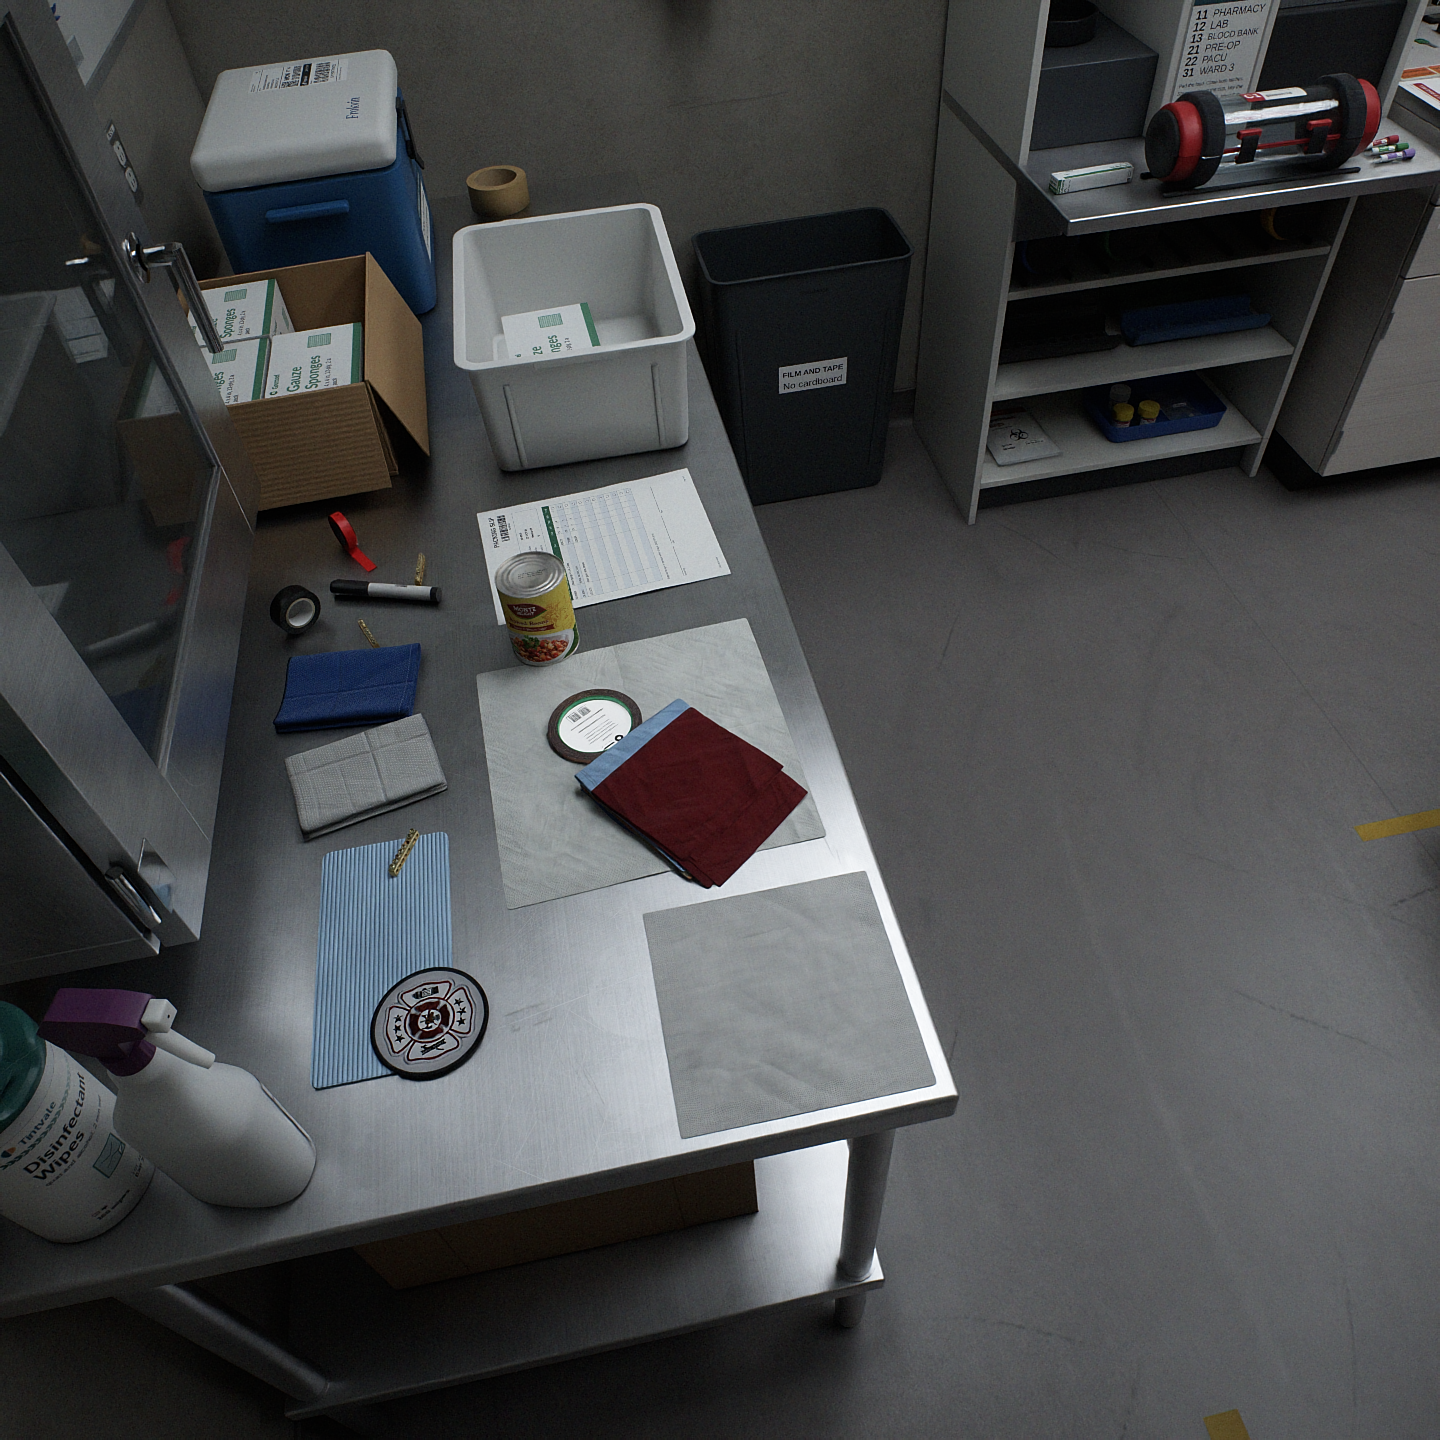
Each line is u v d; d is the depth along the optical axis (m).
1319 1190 1.637
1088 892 2.000
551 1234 1.312
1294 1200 1.630
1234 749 2.197
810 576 2.610
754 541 1.345
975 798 2.154
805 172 2.460
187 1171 0.790
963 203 2.352
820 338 2.458
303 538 1.401
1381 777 2.131
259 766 1.151
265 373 1.432
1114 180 1.975
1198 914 1.958
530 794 1.105
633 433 1.449
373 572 1.348
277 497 1.416
